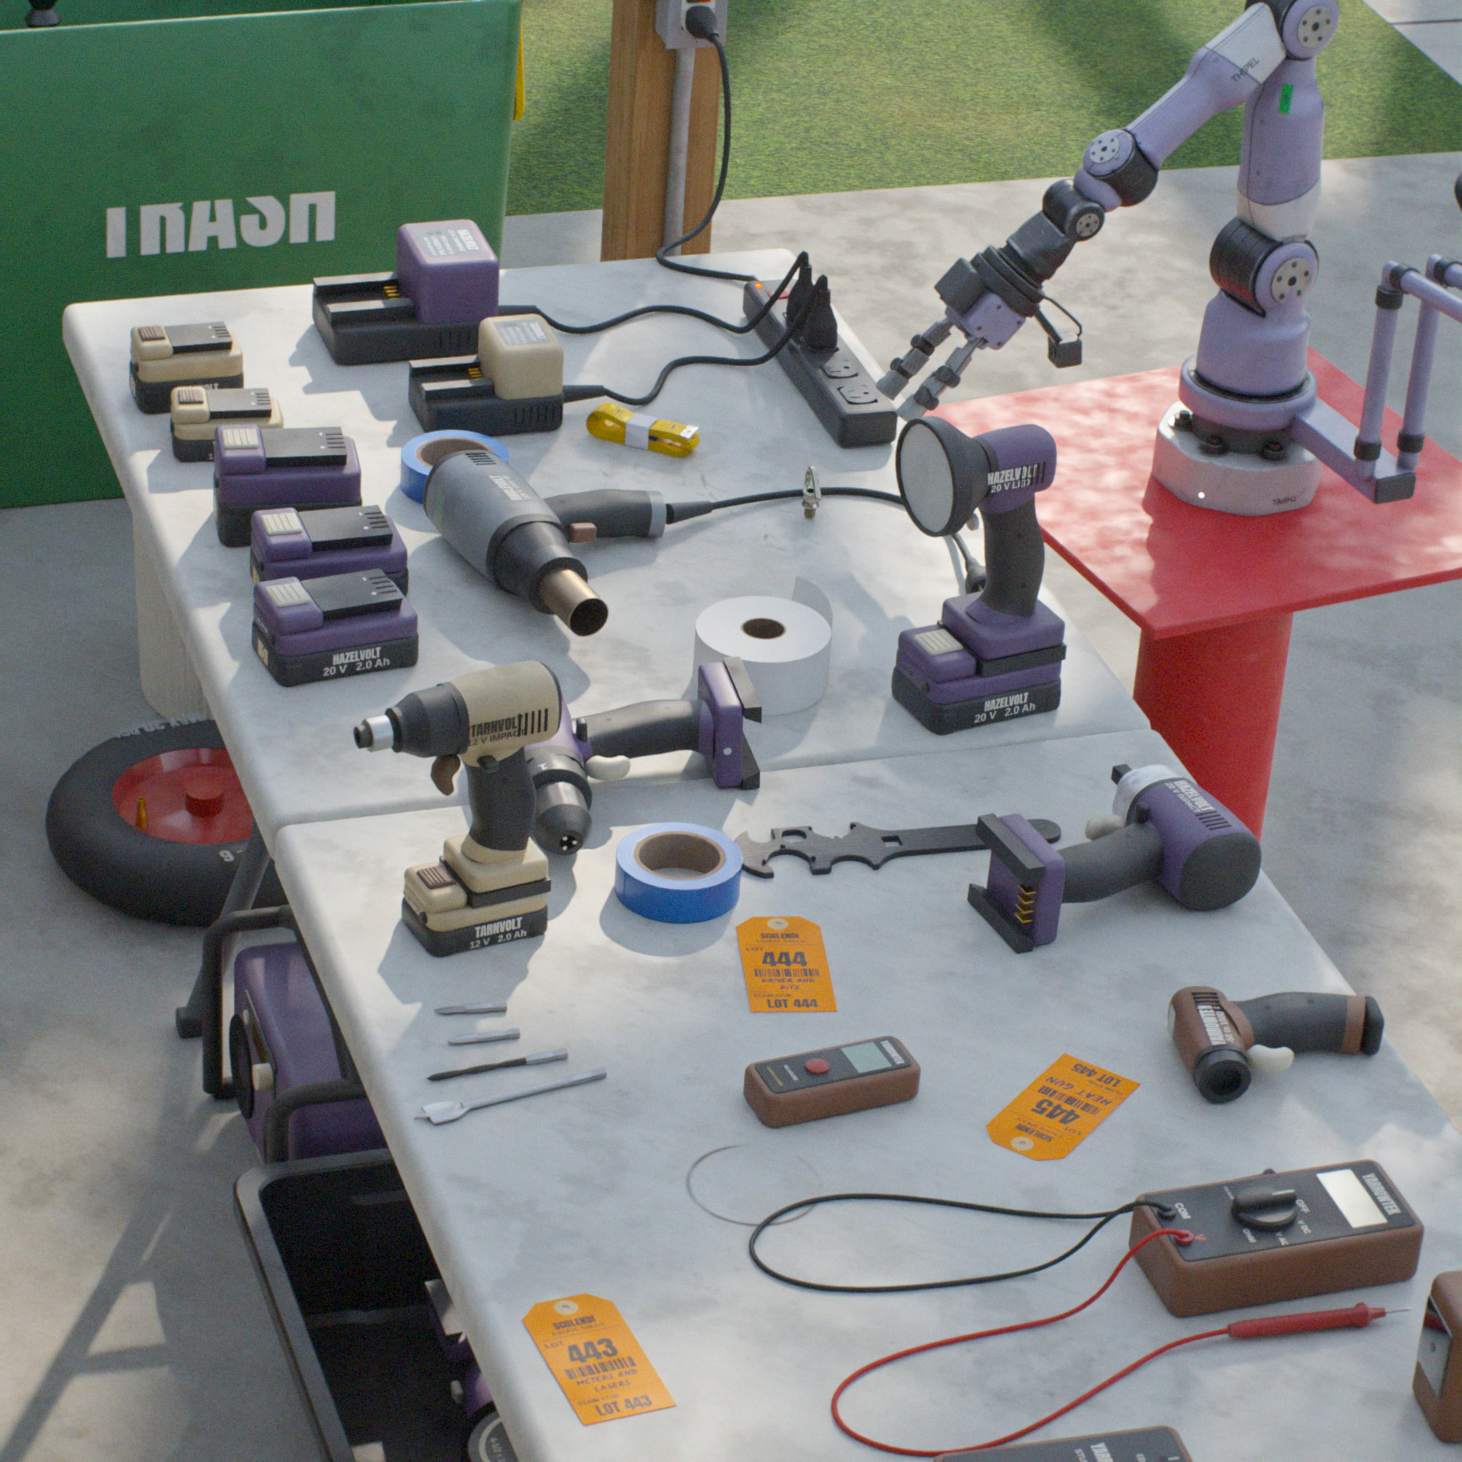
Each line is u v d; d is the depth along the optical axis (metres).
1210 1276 2.665
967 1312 2.674
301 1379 3.477
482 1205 2.742
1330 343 5.690
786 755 3.250
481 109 4.976
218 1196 3.942
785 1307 2.669
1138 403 3.861
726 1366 2.615
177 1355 3.738
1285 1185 2.736
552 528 3.408
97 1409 3.668
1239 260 3.611
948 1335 2.653
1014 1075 2.901
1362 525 3.680
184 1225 3.901
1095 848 3.061
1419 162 6.259
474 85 4.956
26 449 5.040
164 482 3.577
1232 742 3.811
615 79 4.243
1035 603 3.299
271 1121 3.748
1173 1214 2.698
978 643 3.274
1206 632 3.753
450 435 3.615
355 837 3.115
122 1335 3.758
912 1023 2.949
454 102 4.961
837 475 3.656
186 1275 3.837
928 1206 2.768
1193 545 3.629
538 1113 2.833
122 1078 4.094
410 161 4.985
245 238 4.974
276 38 4.849
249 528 3.478
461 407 3.655
